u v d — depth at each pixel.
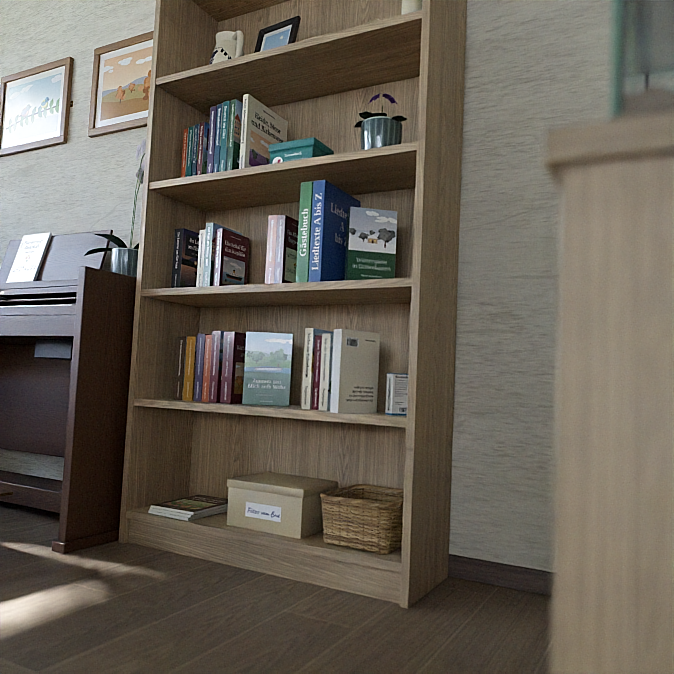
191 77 1.960
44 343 2.069
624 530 0.468
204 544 1.793
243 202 2.098
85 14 2.702
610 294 0.487
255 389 1.885
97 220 2.556
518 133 1.758
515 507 1.677
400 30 1.648
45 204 2.723
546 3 1.751
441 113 1.655
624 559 0.467
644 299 0.475
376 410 1.696
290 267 1.888
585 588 0.478
